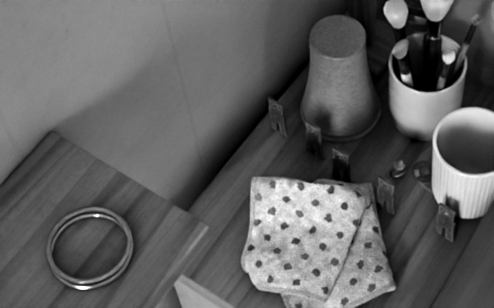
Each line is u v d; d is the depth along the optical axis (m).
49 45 0.868
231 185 1.182
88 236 0.865
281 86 1.296
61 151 0.911
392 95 1.151
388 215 1.145
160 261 0.847
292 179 1.112
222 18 1.092
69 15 0.872
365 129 1.197
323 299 1.080
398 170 1.150
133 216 0.871
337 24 1.121
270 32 1.201
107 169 0.897
